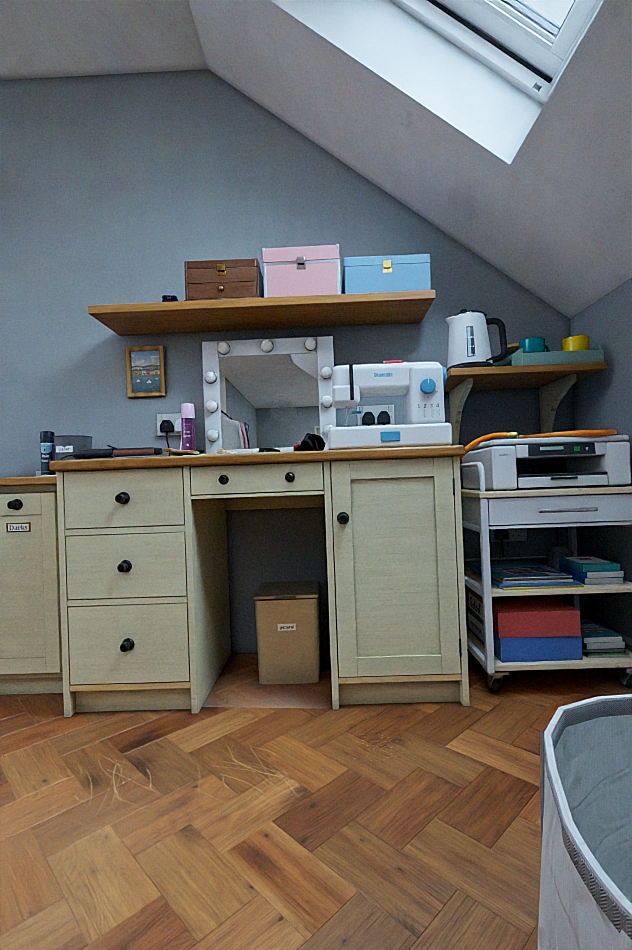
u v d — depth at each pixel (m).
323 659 1.754
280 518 1.855
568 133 1.187
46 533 1.515
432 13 1.365
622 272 1.473
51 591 1.513
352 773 1.065
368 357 1.855
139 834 0.902
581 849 0.229
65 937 0.699
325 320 1.783
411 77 1.388
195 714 1.368
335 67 1.468
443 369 1.475
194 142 1.877
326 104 1.637
